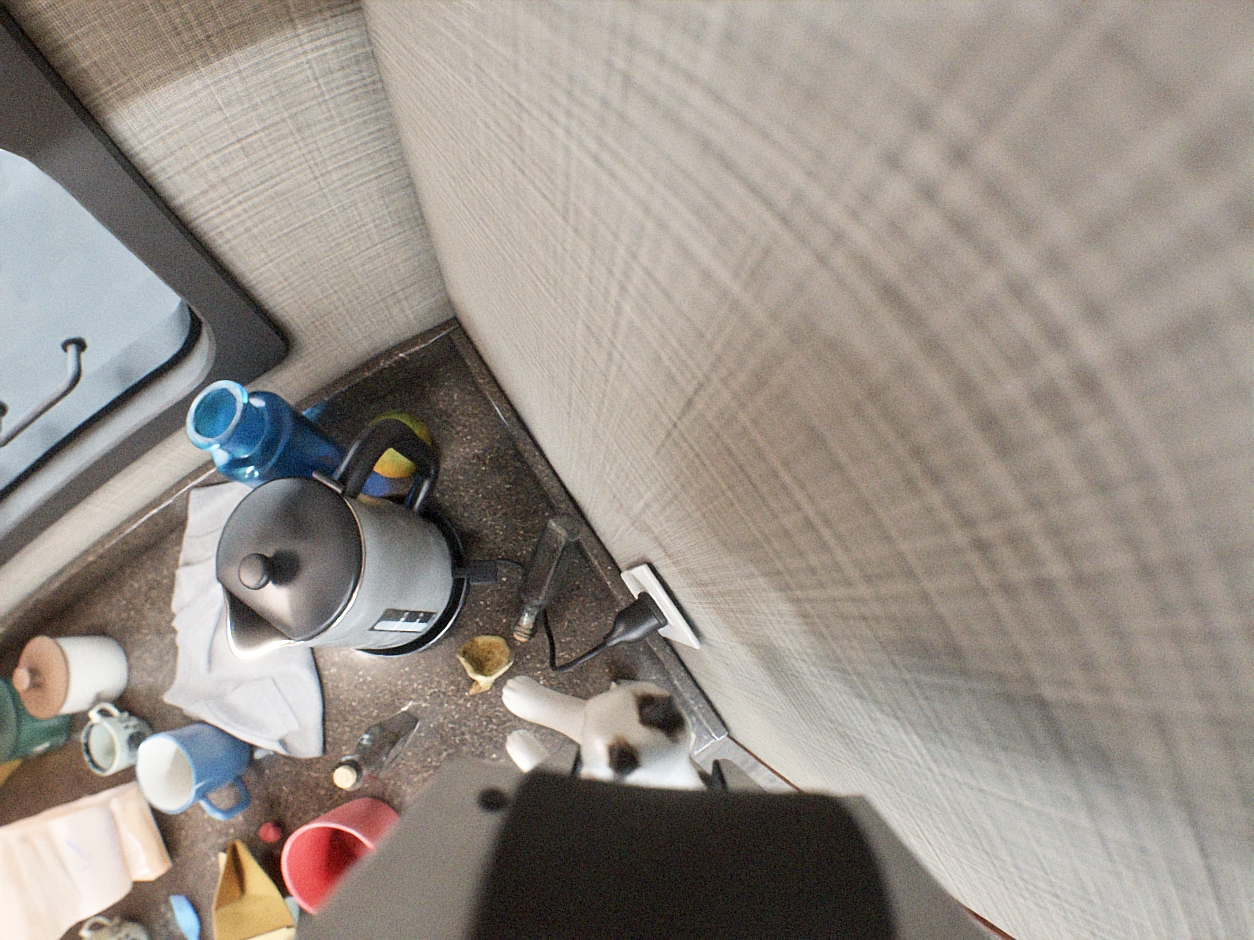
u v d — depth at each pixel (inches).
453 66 5.31
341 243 12.88
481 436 20.58
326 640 10.51
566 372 9.10
